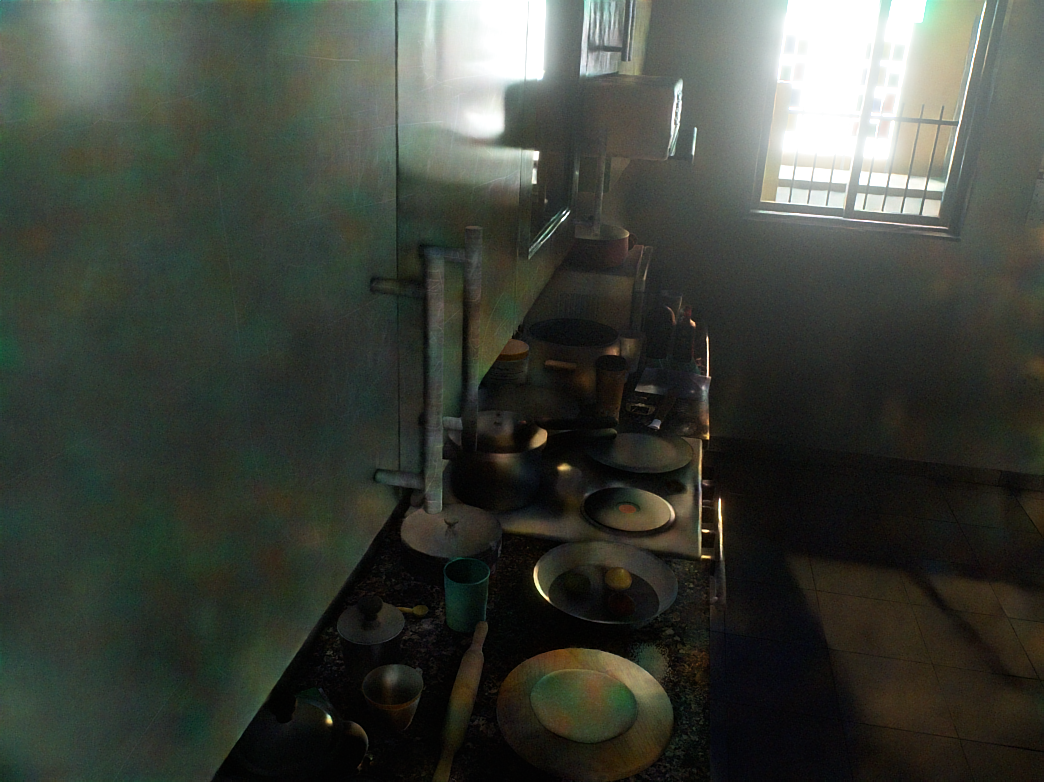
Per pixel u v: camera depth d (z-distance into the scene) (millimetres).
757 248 3702
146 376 296
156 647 321
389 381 559
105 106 258
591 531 1684
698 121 3557
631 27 1583
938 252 3558
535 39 901
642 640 1386
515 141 862
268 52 352
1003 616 2949
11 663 245
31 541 248
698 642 1387
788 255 3686
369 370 519
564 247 1316
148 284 291
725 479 3819
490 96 737
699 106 3534
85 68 247
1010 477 3843
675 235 3751
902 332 3710
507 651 1347
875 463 3947
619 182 3714
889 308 3683
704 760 1154
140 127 276
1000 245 3498
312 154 405
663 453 1995
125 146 269
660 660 1342
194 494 336
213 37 310
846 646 2766
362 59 450
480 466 1687
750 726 2417
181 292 311
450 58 607
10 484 237
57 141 240
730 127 3540
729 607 2938
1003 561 3279
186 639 342
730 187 3630
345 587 1465
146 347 294
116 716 300
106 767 297
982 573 3196
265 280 374
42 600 256
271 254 376
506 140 820
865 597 3029
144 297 289
